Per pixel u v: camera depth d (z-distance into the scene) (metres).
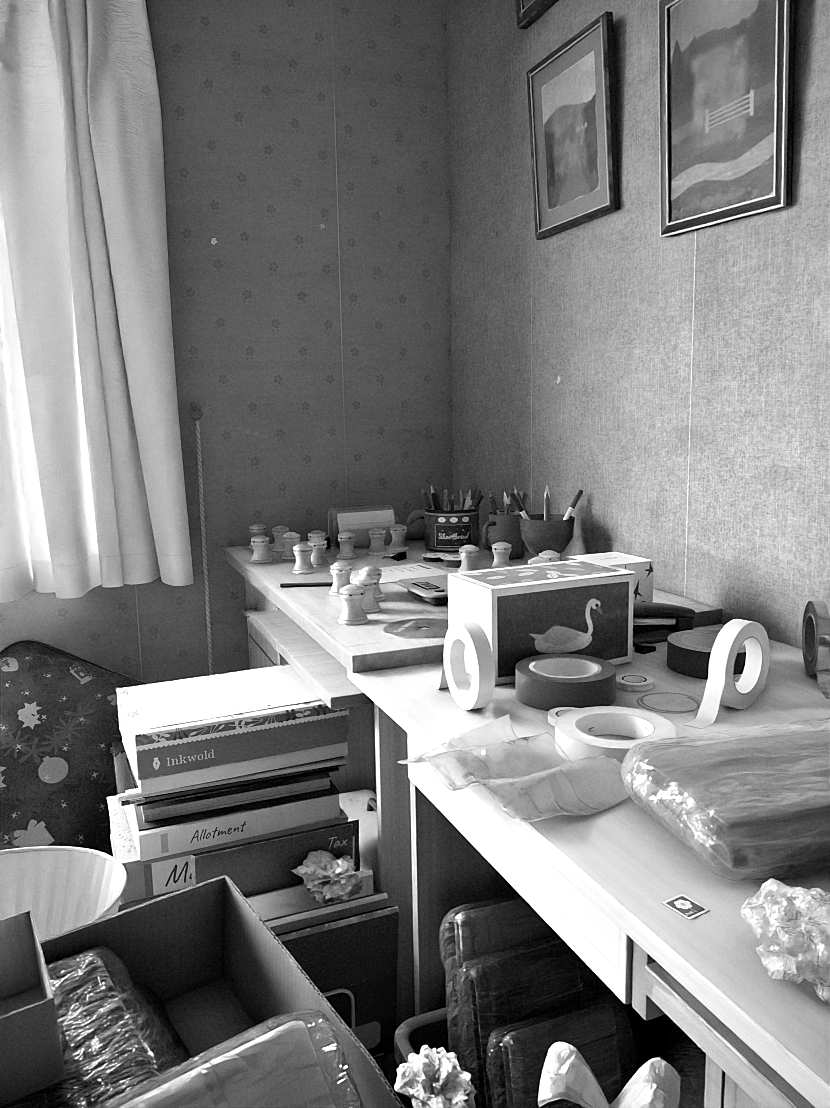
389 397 2.246
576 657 1.083
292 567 1.810
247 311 2.082
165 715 1.334
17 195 1.745
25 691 1.848
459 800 0.940
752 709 0.994
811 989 0.518
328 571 1.757
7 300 1.808
